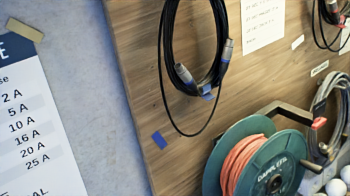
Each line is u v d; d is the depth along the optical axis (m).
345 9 0.951
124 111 0.701
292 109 0.919
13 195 0.614
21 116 0.576
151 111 0.720
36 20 0.543
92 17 0.596
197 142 0.838
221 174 0.864
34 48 0.553
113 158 0.723
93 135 0.675
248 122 0.867
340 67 1.145
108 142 0.702
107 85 0.658
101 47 0.624
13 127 0.574
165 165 0.798
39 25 0.548
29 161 0.611
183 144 0.811
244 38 0.815
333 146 1.180
